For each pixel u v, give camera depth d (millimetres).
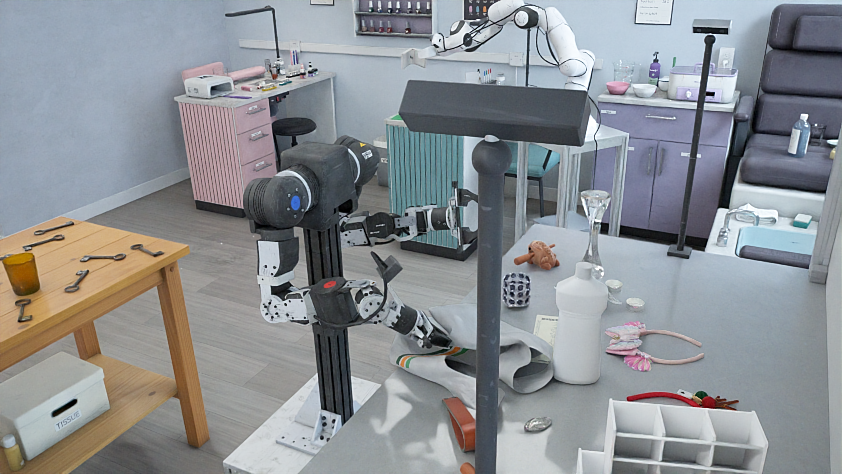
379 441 1259
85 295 1904
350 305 1368
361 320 1320
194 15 5069
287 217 1361
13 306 1855
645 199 3905
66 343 3122
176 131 5098
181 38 4995
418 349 1520
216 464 2379
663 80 3945
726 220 3107
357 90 5038
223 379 2839
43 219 4257
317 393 1747
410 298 3439
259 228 1411
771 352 1495
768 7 3667
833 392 1298
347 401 1760
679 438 994
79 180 4437
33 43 4016
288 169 1440
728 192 4110
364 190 4924
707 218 3785
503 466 1193
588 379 1390
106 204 4639
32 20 3988
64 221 2417
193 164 4494
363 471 1190
